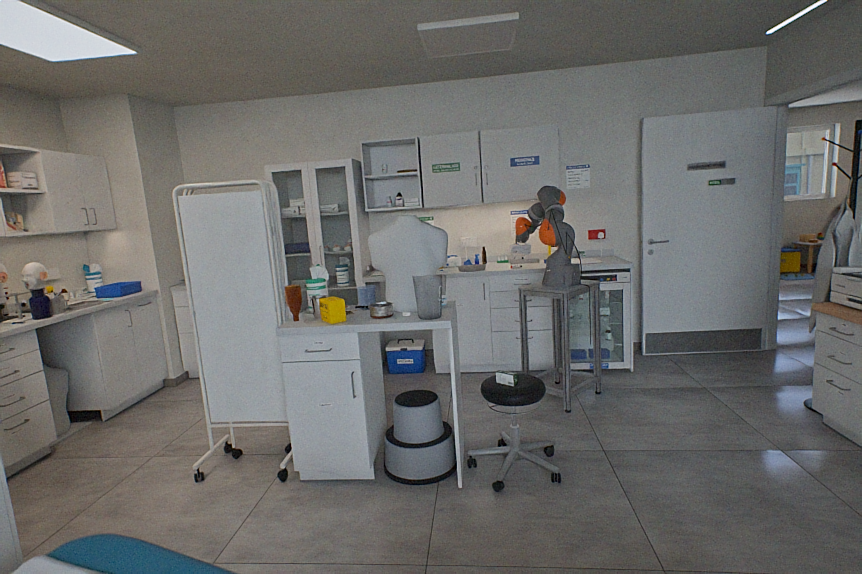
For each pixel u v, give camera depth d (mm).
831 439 2823
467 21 2937
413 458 2609
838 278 2784
